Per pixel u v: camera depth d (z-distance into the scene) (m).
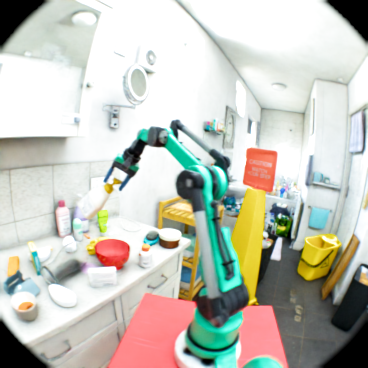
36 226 0.665
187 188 0.286
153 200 1.420
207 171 0.321
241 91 3.214
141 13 0.900
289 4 0.897
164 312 0.481
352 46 1.047
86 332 0.435
